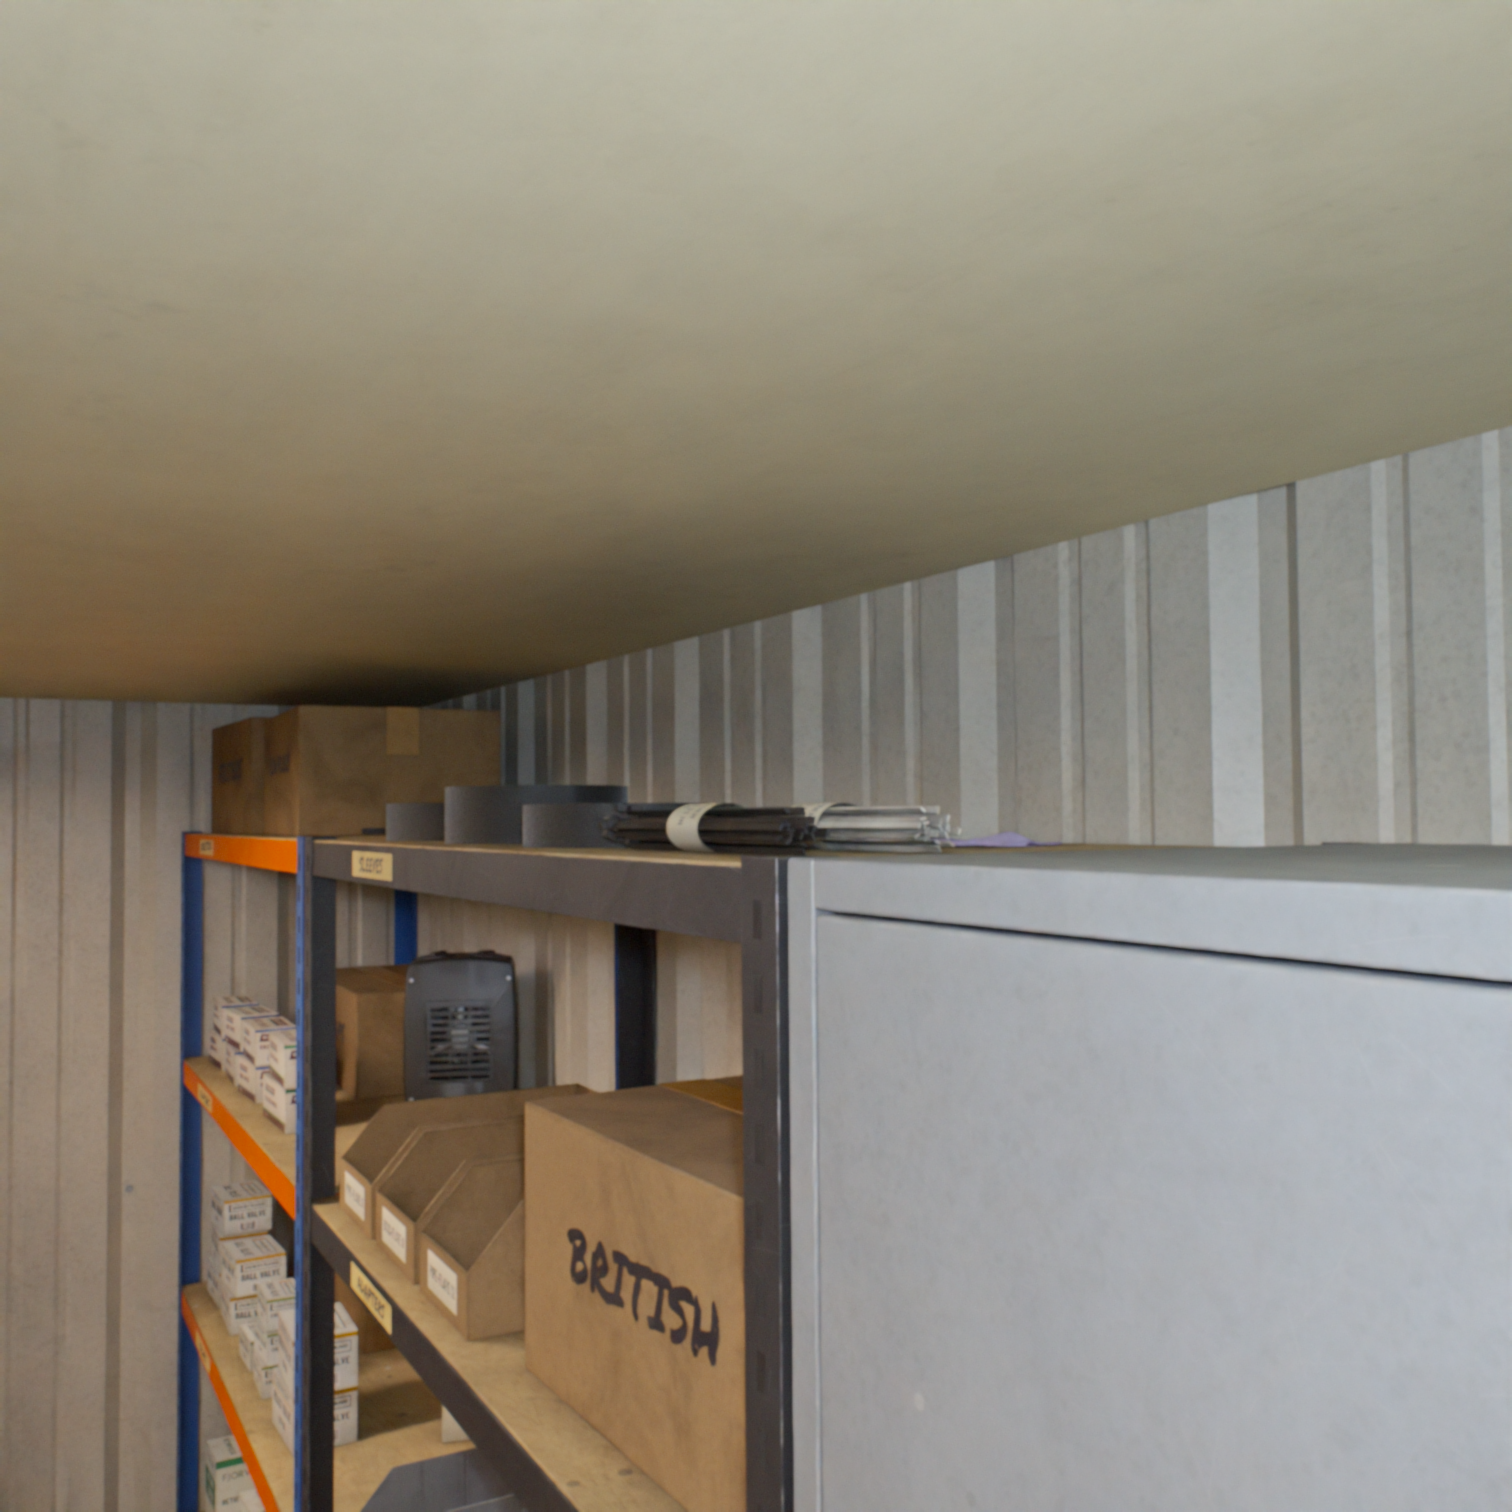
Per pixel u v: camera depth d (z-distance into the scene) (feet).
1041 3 1.304
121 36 1.347
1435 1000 1.261
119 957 8.796
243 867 9.133
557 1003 7.225
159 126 1.521
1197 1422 1.500
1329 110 1.508
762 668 5.400
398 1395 7.097
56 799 8.612
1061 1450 1.686
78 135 1.540
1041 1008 1.724
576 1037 6.993
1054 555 3.921
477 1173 4.537
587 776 6.909
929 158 1.608
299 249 1.851
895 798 4.587
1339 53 1.395
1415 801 2.936
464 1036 7.047
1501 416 2.687
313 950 5.590
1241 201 1.730
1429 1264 1.264
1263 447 2.898
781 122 1.522
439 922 9.093
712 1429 2.930
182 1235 8.834
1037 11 1.317
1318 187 1.693
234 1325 7.945
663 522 3.583
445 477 3.092
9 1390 8.393
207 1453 8.614
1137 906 1.584
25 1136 8.468
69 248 1.843
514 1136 5.179
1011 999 1.774
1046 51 1.386
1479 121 1.536
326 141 1.557
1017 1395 1.757
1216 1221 1.479
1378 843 2.933
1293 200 1.729
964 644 4.294
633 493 3.259
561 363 2.322
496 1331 4.058
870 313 2.103
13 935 8.480
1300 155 1.610
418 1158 5.004
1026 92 1.464
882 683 4.660
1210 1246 1.486
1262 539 3.378
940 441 2.827
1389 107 1.503
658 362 2.321
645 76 1.425
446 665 6.898
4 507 3.356
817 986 2.185
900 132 1.547
